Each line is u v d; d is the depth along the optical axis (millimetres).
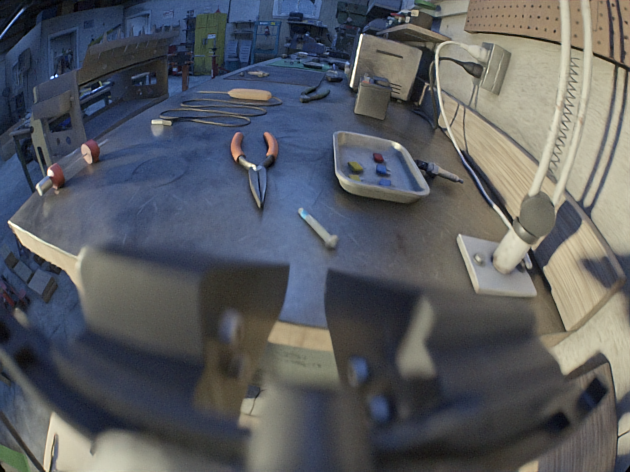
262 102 497
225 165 284
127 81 1018
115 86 1022
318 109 501
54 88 450
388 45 601
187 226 203
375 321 54
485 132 380
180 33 4651
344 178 253
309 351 483
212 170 272
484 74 362
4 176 1461
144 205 214
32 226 159
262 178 254
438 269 209
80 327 807
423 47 821
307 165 307
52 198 196
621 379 69
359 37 601
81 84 530
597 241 141
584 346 146
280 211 235
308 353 491
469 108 467
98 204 204
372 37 592
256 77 715
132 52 684
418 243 230
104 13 3209
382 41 596
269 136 329
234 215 222
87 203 202
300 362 535
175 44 4854
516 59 300
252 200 241
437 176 349
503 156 327
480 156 397
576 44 129
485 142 380
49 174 190
